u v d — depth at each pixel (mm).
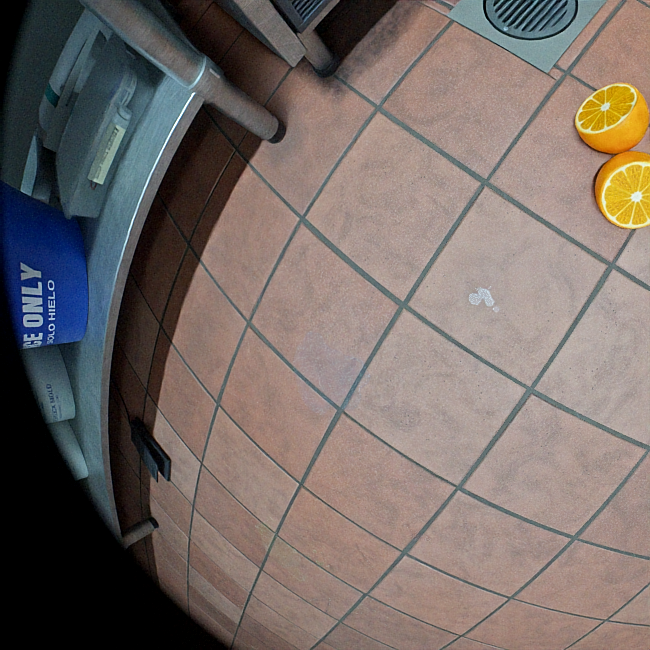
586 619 382
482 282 512
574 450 474
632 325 523
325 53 502
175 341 403
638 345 518
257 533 332
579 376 500
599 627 376
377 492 417
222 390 407
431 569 388
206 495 324
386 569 373
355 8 573
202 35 528
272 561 315
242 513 339
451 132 549
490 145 552
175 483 304
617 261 540
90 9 96
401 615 336
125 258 241
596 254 539
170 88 286
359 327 476
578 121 530
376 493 416
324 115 531
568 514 447
